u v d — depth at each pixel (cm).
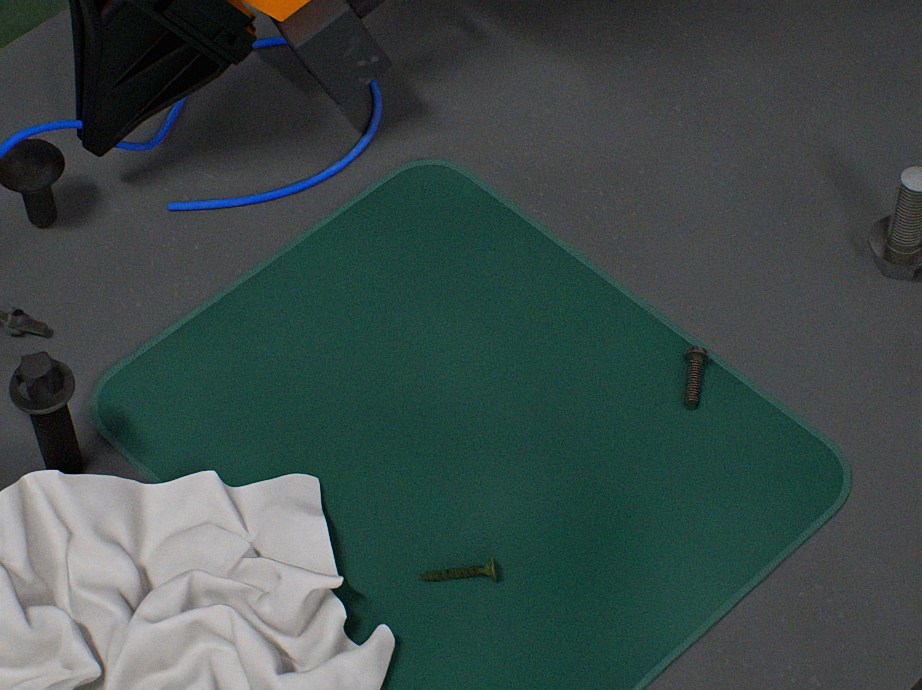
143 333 92.5
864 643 82.0
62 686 78.2
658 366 90.5
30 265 95.1
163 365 91.0
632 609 82.9
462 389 89.9
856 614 82.8
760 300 93.1
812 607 83.1
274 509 85.1
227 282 94.2
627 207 96.7
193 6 88.4
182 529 85.5
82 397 90.3
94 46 89.3
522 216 96.2
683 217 96.3
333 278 94.0
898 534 85.2
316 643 80.7
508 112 100.7
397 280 93.9
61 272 94.8
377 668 80.0
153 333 92.5
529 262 94.4
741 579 83.7
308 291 93.5
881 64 102.4
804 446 87.7
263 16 105.3
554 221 96.2
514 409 89.2
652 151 98.9
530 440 88.2
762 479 86.7
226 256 95.2
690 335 91.6
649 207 96.7
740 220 96.1
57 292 94.0
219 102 101.5
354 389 90.0
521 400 89.5
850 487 86.7
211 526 84.6
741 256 94.7
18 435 89.0
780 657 81.7
